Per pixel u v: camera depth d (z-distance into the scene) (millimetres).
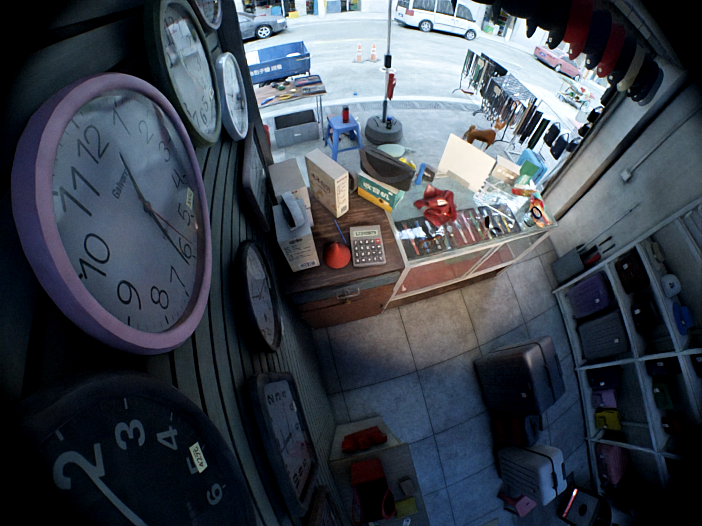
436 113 3243
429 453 1438
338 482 783
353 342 1852
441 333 1883
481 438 1460
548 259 2197
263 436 329
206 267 311
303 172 2584
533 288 2049
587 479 1007
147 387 122
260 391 373
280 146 2763
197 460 137
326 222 1161
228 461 185
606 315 1322
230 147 643
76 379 62
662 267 808
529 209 1252
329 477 748
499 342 1833
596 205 1507
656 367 721
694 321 511
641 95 508
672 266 746
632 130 825
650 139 729
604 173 1380
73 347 86
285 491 279
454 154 1167
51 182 59
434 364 1774
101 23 84
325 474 713
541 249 2250
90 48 81
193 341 296
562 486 697
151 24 126
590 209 1599
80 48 71
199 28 242
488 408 1580
